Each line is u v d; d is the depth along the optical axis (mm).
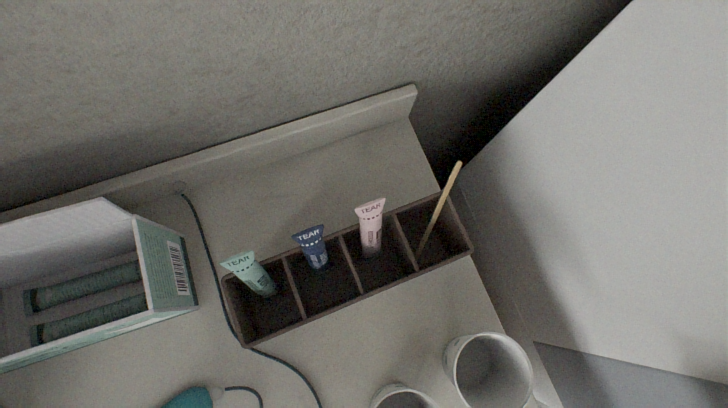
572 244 437
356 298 361
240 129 396
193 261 433
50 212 286
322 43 314
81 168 356
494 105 634
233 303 358
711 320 308
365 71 380
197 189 454
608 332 431
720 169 263
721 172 263
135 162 381
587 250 416
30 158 316
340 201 462
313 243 325
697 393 345
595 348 464
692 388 348
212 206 450
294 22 280
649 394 403
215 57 283
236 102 348
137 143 351
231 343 415
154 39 248
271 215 452
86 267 421
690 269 310
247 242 442
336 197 463
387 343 425
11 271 363
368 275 437
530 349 629
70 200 379
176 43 257
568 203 419
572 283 462
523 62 509
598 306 432
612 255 384
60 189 378
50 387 394
